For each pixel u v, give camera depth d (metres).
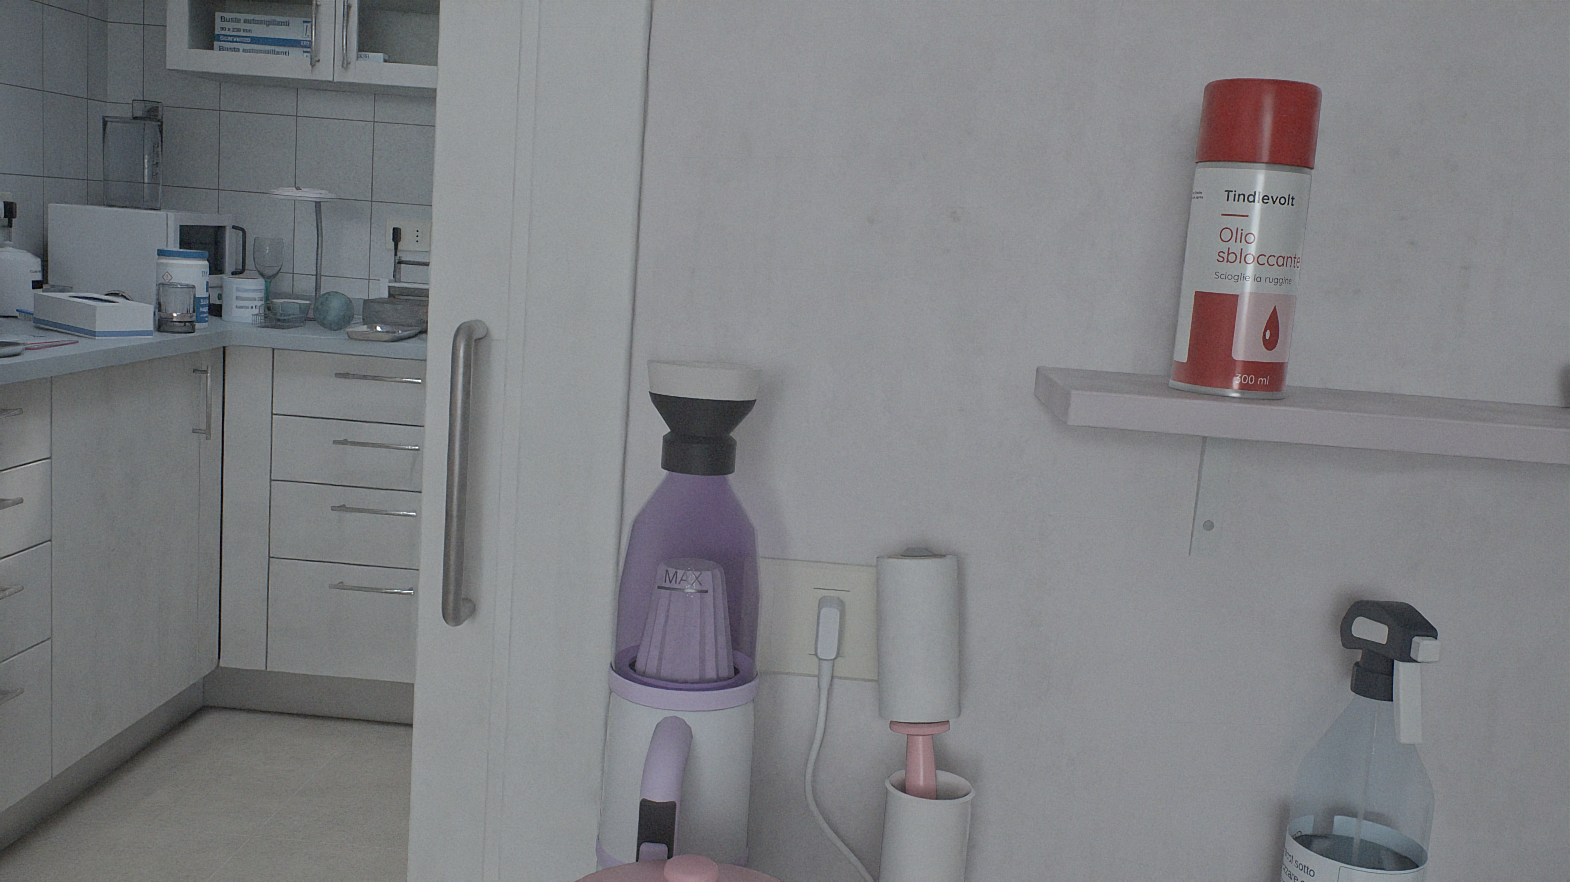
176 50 3.368
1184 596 0.947
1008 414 0.936
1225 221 0.800
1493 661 0.944
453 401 0.968
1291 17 0.892
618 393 0.934
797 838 0.984
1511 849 0.962
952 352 0.932
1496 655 0.943
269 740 3.200
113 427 2.733
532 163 0.916
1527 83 0.891
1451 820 0.961
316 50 3.353
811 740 0.974
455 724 1.047
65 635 2.621
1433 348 0.917
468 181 0.990
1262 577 0.943
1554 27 0.885
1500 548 0.933
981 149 0.912
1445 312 0.913
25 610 2.483
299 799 2.900
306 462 3.218
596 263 0.922
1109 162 0.910
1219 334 0.807
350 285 3.726
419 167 3.673
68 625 2.628
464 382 0.966
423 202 3.686
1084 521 0.943
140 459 2.849
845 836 0.982
